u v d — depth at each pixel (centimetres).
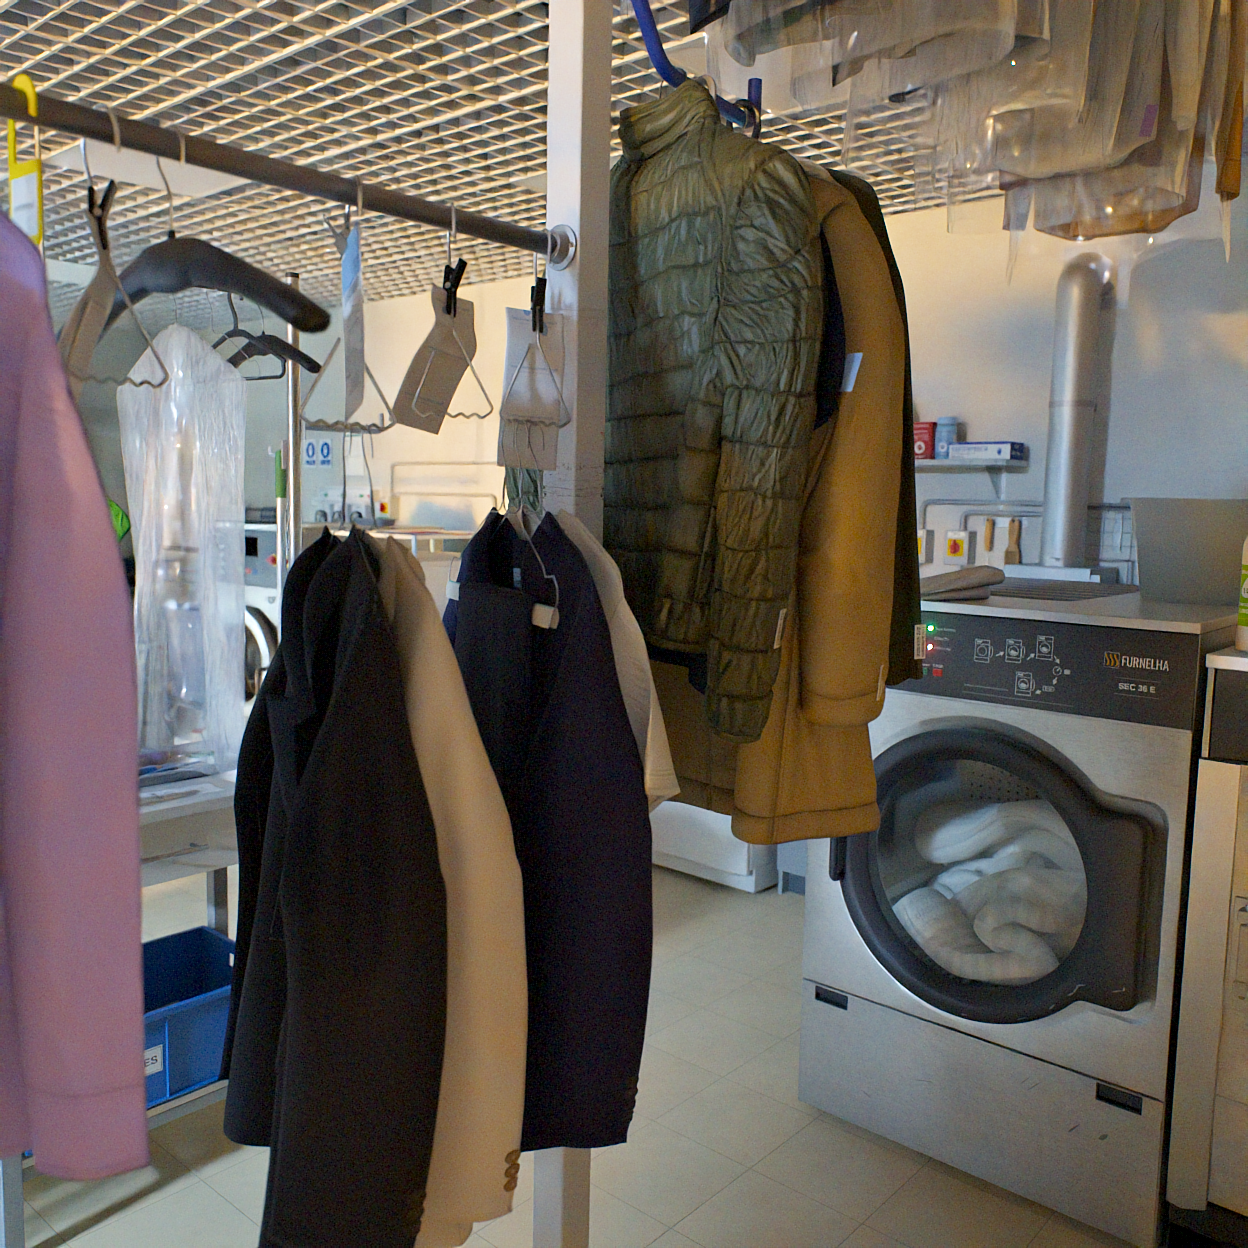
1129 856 229.2
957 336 443.2
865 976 277.0
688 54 297.5
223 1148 270.5
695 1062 316.8
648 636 154.4
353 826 104.3
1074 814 236.0
